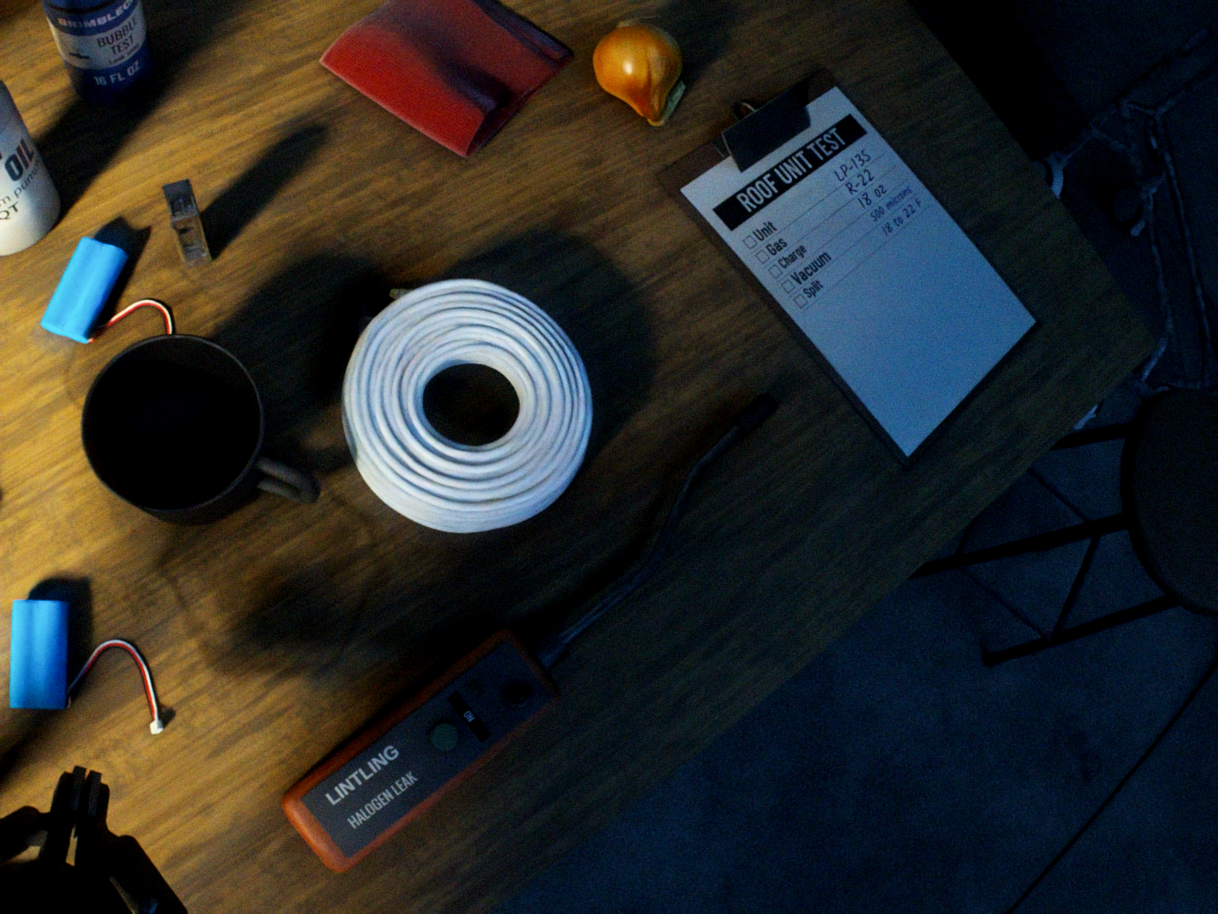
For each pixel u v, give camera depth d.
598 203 0.749
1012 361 0.830
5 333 0.598
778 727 1.630
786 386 0.756
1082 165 2.197
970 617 1.791
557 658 0.629
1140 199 1.860
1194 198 2.309
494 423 0.682
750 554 0.713
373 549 0.638
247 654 0.598
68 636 0.567
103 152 0.647
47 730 0.549
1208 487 1.240
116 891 0.425
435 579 0.644
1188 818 1.836
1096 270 0.891
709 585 0.698
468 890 0.600
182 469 0.610
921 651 1.743
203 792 0.569
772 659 0.698
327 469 0.642
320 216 0.683
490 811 0.617
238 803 0.573
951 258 0.832
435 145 0.722
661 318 0.739
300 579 0.619
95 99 0.644
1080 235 0.897
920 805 1.669
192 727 0.577
